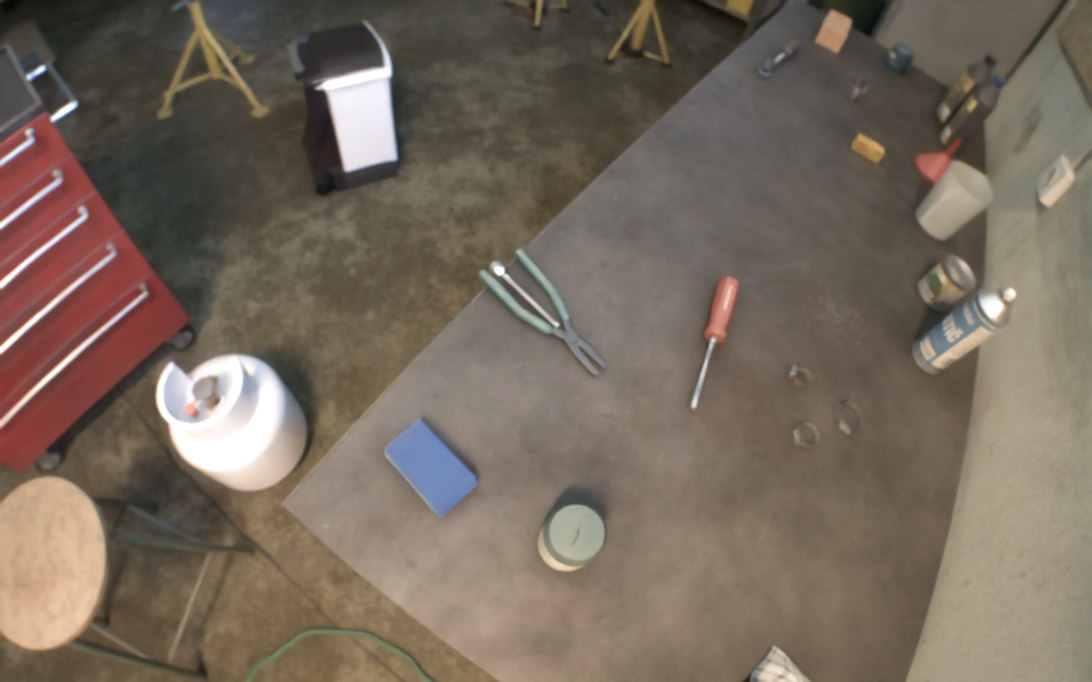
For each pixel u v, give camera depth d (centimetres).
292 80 218.3
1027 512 52.2
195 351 146.6
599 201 82.3
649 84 256.2
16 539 65.8
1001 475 61.3
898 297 83.9
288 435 121.4
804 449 66.0
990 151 124.9
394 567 51.2
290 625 115.2
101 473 121.9
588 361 66.5
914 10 135.8
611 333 70.1
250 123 200.1
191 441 105.7
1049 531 46.8
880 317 80.6
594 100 240.5
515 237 189.1
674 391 67.3
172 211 171.1
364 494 54.5
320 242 174.6
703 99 103.3
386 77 154.4
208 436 101.7
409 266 175.5
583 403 64.4
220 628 110.6
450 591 51.0
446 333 66.1
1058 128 88.6
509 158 210.0
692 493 60.7
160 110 196.7
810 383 71.5
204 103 203.3
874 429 69.4
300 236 174.6
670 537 57.6
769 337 74.3
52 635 60.2
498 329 67.6
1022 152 103.4
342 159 175.8
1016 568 48.6
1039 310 71.4
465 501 56.1
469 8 271.9
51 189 77.1
